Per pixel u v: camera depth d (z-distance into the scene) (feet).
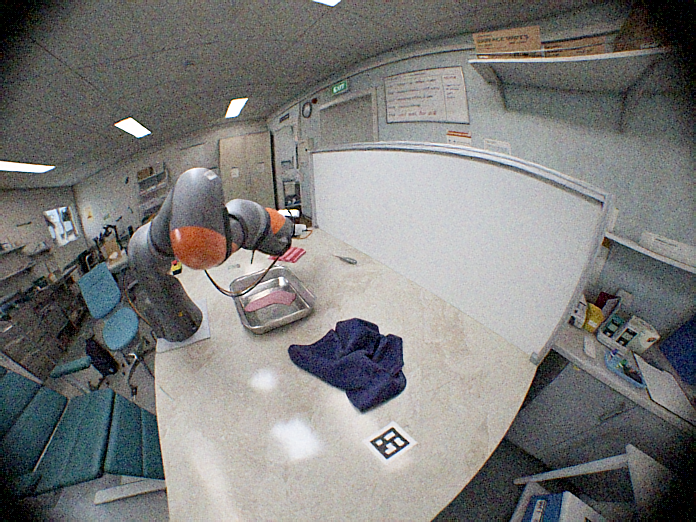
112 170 6.737
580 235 0.872
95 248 7.413
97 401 1.062
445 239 2.505
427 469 0.858
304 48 3.609
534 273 1.489
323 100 7.185
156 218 1.227
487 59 1.455
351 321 2.122
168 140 9.296
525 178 1.316
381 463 1.001
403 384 1.670
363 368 1.706
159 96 3.251
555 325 1.235
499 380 1.447
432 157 2.254
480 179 1.814
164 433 0.873
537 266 1.442
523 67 1.101
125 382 2.951
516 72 1.336
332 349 2.119
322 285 3.229
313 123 8.368
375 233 3.688
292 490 0.758
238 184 12.690
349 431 1.313
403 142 2.429
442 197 2.351
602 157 0.897
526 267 1.576
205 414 1.269
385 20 2.056
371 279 3.328
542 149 2.033
